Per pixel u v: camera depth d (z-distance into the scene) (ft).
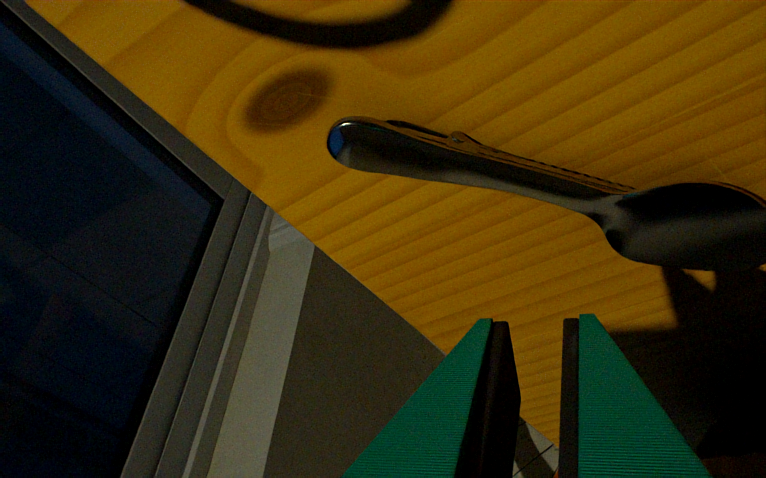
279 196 0.505
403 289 0.582
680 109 0.406
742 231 0.459
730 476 0.547
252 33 0.396
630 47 0.377
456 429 0.205
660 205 0.449
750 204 0.438
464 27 0.378
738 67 0.379
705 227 0.463
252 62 0.412
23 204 4.309
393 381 3.666
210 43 0.405
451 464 0.191
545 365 0.655
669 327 0.583
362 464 0.199
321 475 2.895
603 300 0.564
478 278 0.558
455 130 0.437
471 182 0.438
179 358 2.955
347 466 3.072
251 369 3.086
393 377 3.680
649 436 0.184
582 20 0.367
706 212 0.452
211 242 3.373
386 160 0.422
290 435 2.810
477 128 0.434
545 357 0.644
